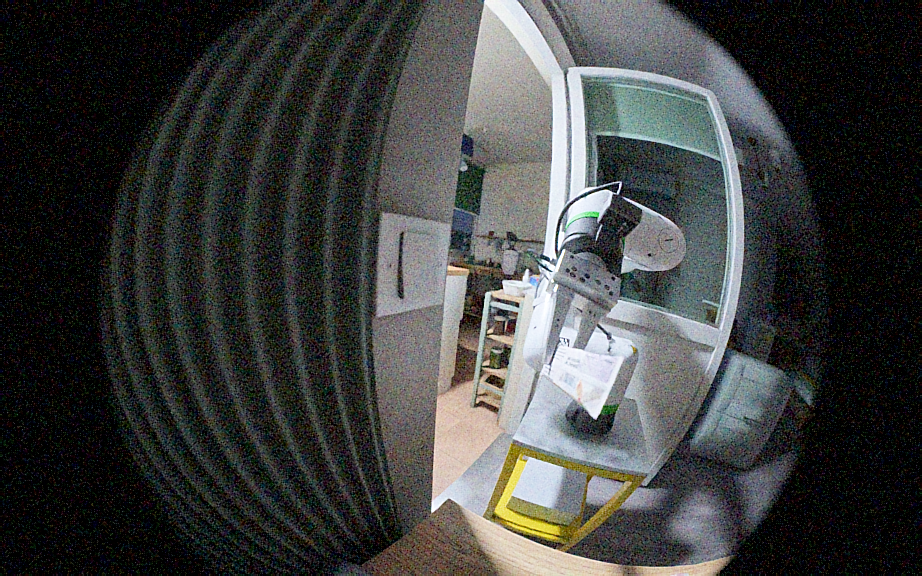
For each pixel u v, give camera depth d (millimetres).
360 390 148
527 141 2348
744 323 1415
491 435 1290
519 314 1247
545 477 671
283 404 106
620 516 612
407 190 182
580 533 421
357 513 153
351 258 125
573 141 792
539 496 587
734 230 429
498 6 325
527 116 1764
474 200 3406
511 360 1315
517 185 3215
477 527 201
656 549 317
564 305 261
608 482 855
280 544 80
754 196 847
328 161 93
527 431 511
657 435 735
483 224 3677
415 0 60
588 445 450
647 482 726
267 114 51
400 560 139
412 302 210
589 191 251
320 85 64
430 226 205
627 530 513
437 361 279
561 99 793
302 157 78
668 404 710
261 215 79
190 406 51
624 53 511
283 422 96
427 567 136
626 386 459
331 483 135
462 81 183
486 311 1368
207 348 64
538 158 2813
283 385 110
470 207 3369
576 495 570
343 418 134
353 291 130
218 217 57
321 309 113
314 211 101
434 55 139
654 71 517
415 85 144
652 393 762
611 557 397
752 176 630
